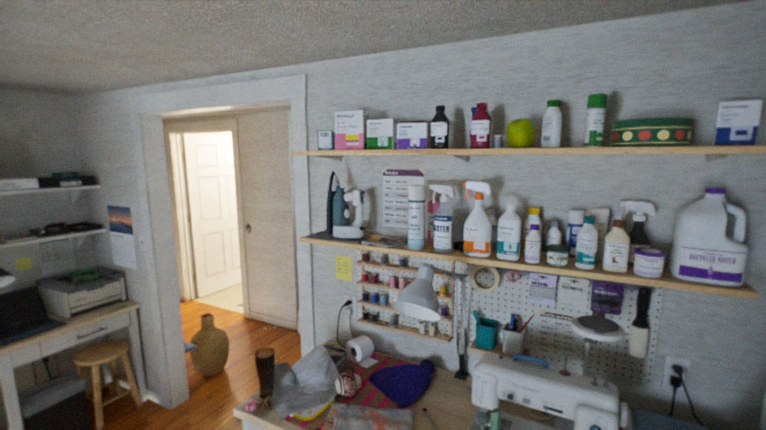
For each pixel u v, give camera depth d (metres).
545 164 1.365
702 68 1.131
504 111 1.401
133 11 1.126
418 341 1.712
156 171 2.484
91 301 2.536
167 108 2.223
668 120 1.003
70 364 2.810
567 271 1.180
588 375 1.406
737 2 1.073
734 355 1.199
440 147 1.336
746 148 0.934
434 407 1.399
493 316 1.514
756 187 1.116
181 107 2.167
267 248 3.954
